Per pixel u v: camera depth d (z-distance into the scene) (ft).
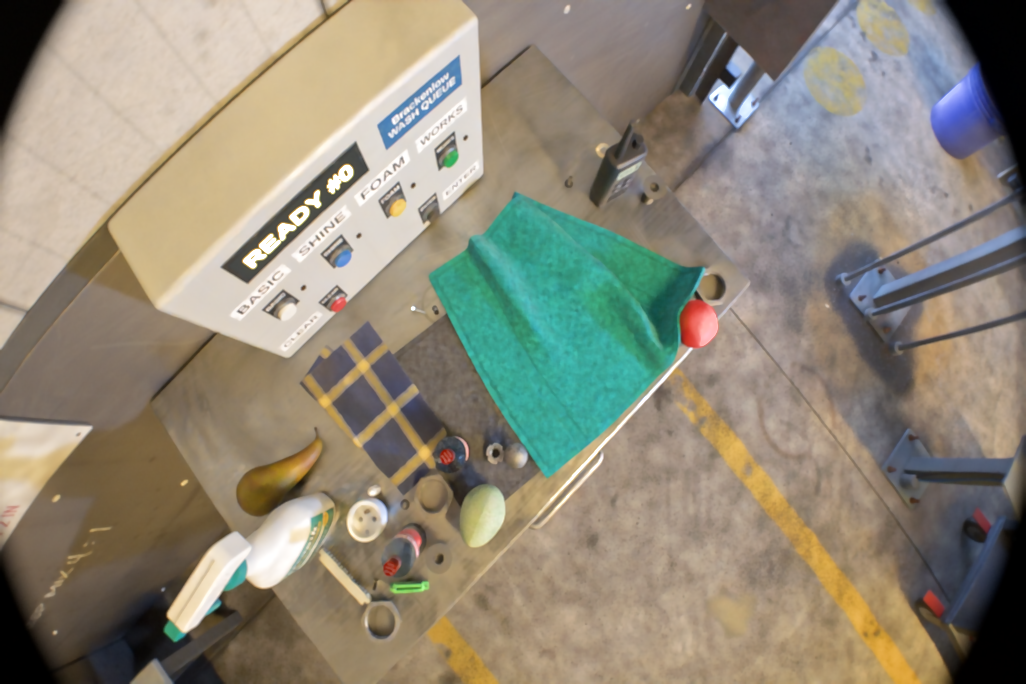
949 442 5.322
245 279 1.536
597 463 2.590
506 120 2.478
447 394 2.254
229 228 1.343
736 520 5.147
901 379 5.422
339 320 2.306
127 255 1.325
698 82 5.587
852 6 6.244
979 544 5.137
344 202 1.671
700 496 5.177
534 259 2.321
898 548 5.126
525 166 2.443
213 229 1.339
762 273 5.564
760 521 5.150
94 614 3.596
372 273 2.277
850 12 6.204
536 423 2.231
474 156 2.184
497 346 2.279
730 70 5.092
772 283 5.549
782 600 5.027
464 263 2.347
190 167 1.366
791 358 5.424
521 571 5.024
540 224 2.282
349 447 2.222
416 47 1.438
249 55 1.368
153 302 1.309
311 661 4.830
